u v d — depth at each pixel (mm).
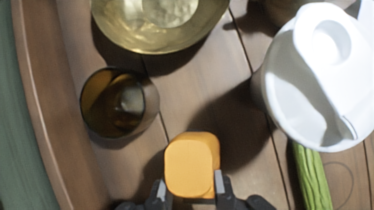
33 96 267
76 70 359
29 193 234
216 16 287
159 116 343
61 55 344
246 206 159
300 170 287
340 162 305
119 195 354
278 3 258
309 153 280
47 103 283
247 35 322
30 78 267
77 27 358
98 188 333
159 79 341
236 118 327
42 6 319
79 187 291
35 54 282
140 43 308
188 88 335
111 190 355
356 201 301
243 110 325
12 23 280
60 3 363
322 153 309
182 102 337
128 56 346
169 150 184
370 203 298
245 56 324
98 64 353
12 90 258
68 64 358
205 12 314
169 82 339
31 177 247
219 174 199
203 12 316
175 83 337
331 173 307
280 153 318
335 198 306
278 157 320
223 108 329
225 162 330
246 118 325
